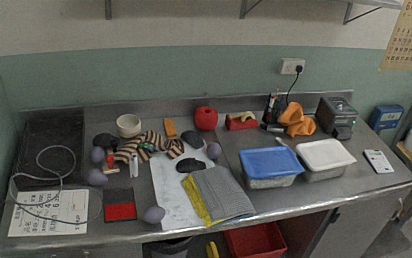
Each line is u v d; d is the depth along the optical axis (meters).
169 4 1.205
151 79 1.391
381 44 1.603
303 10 1.366
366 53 1.615
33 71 1.214
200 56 1.385
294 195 1.202
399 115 1.860
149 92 1.429
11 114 1.291
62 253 0.972
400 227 2.140
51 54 1.194
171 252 1.402
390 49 1.641
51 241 0.932
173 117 1.515
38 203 1.029
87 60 1.255
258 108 1.620
